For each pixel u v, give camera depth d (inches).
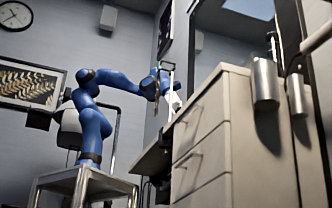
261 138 41.74
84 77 87.35
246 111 42.73
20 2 138.42
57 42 138.09
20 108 121.20
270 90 40.80
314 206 40.12
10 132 117.43
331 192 41.80
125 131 131.55
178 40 116.99
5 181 110.45
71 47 139.23
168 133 61.01
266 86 41.07
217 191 39.12
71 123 99.87
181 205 47.80
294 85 44.52
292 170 41.26
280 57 52.11
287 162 41.51
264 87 41.07
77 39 141.73
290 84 45.01
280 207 38.57
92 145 78.36
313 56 50.98
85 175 67.24
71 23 144.06
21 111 121.71
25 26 134.55
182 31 114.89
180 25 118.50
